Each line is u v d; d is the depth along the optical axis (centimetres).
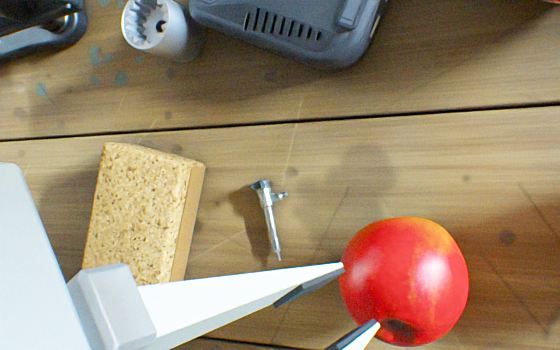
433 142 25.8
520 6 24.2
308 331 28.6
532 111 24.0
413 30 26.1
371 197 27.1
